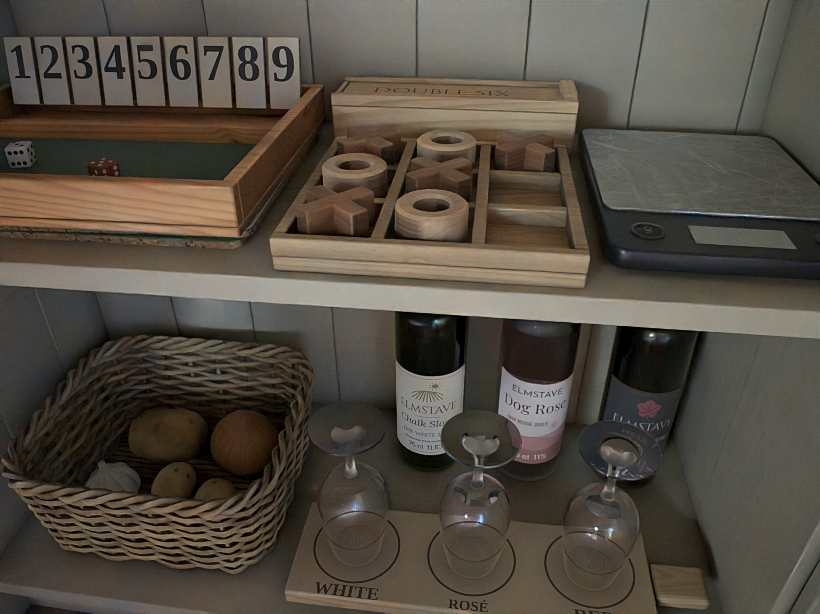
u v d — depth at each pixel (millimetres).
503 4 553
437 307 380
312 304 389
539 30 560
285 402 764
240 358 807
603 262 397
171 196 388
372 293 380
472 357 762
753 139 527
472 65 584
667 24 545
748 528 549
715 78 563
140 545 605
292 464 662
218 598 605
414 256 372
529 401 657
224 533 574
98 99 574
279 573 627
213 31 594
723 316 359
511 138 484
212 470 728
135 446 719
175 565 624
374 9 568
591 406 781
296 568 600
